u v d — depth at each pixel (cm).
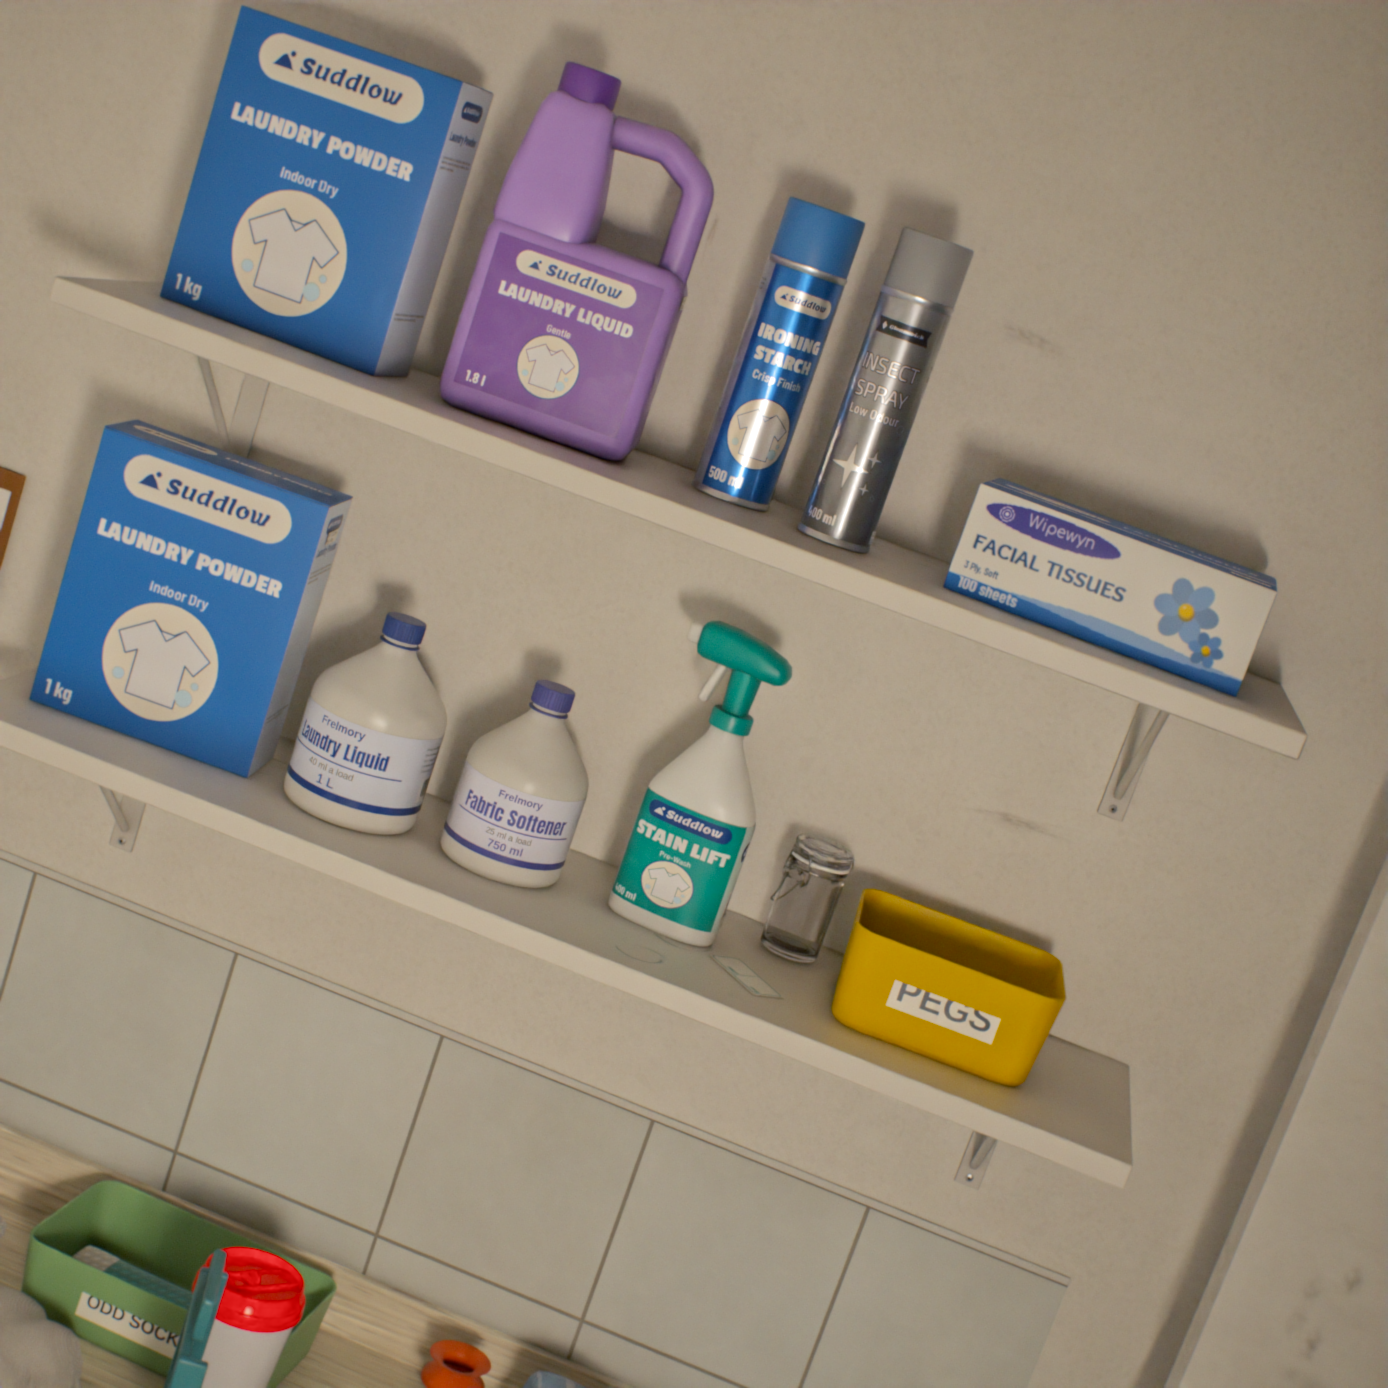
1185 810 185.0
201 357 179.0
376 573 194.3
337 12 187.5
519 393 172.5
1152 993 187.8
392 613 180.9
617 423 172.3
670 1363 200.3
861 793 189.6
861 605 187.2
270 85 174.6
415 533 193.1
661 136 171.6
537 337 171.6
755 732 190.4
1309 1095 168.0
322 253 175.4
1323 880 183.8
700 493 174.4
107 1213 203.7
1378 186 174.9
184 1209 205.6
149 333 169.5
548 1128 199.0
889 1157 194.0
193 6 189.6
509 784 177.1
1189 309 178.9
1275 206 176.5
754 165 183.2
